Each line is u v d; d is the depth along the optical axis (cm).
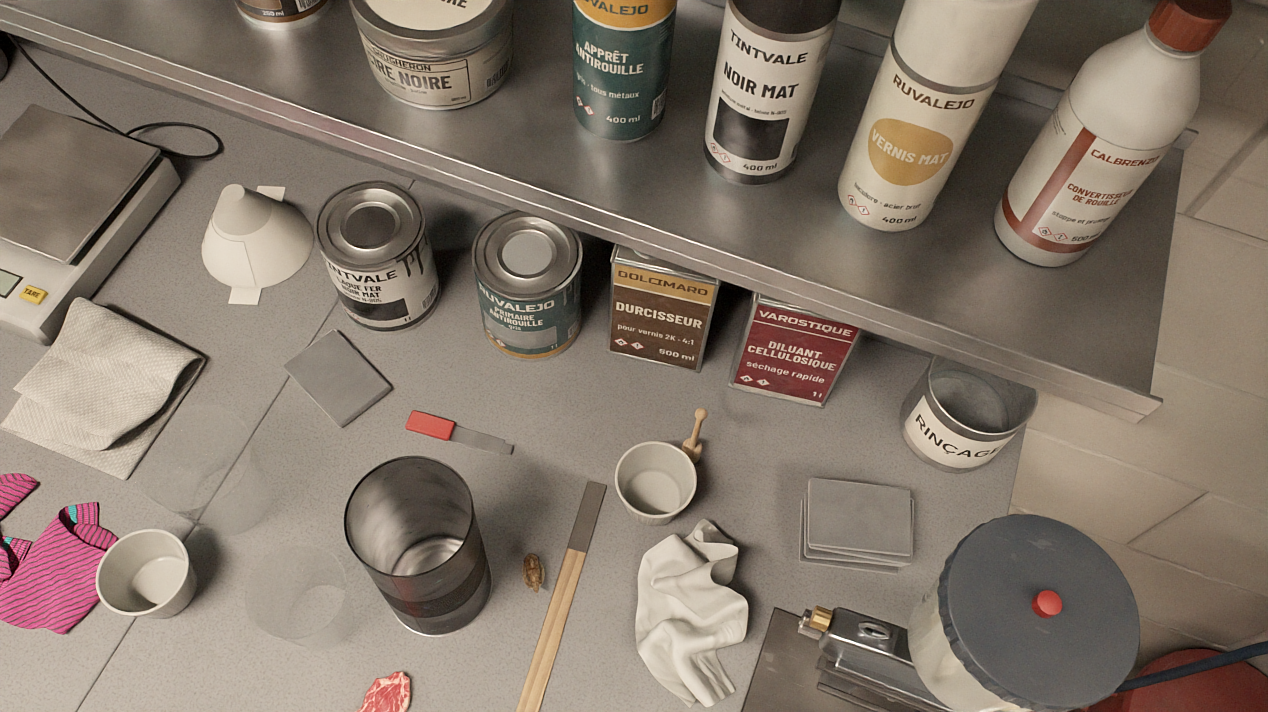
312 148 118.9
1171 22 50.8
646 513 98.2
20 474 97.2
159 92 121.8
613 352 107.2
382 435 101.5
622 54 61.8
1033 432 117.2
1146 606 144.2
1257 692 139.5
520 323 99.4
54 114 111.4
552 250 98.4
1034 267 66.6
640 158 69.3
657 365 107.1
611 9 58.8
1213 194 79.0
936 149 59.0
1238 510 114.9
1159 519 122.9
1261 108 71.2
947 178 63.6
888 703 90.8
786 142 64.3
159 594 91.9
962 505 101.1
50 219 104.6
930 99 55.6
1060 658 53.3
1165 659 142.5
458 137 69.4
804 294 64.2
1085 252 66.7
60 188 106.6
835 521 94.2
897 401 106.5
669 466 98.9
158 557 93.3
